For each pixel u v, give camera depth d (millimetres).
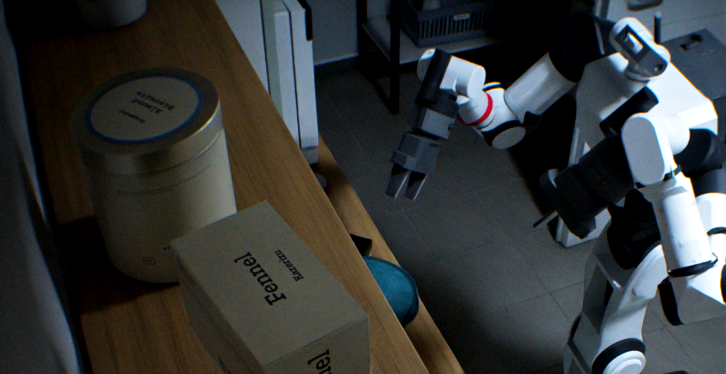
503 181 3587
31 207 631
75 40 918
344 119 3798
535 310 3157
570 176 1416
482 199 3512
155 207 630
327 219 748
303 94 2012
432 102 1678
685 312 1378
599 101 1646
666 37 2781
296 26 1870
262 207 532
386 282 1824
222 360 530
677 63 1644
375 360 656
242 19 1198
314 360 479
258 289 490
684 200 1323
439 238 3359
